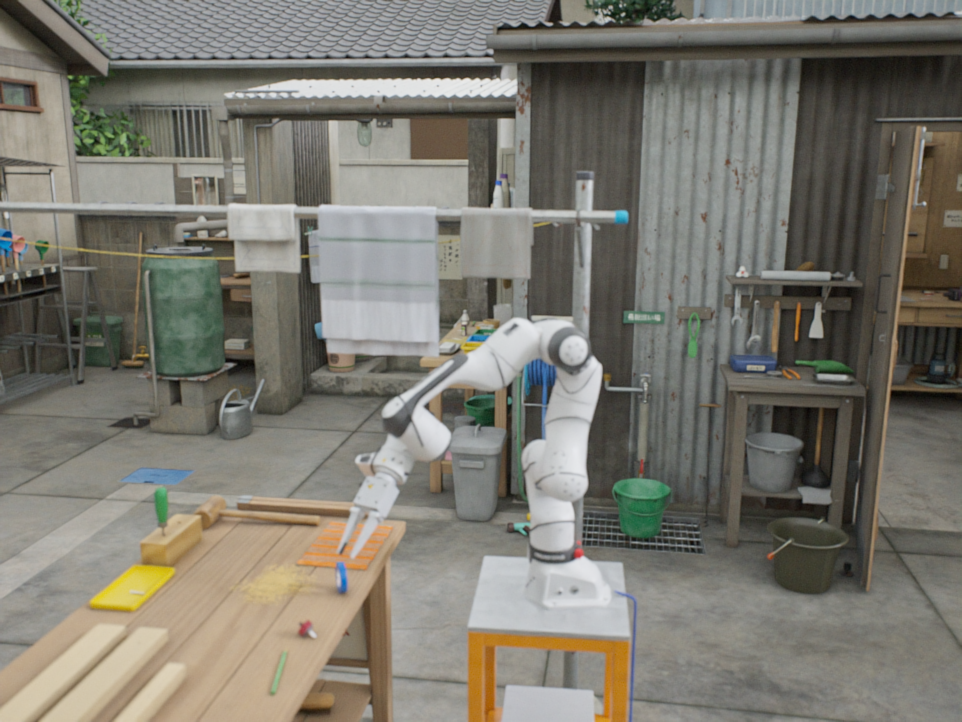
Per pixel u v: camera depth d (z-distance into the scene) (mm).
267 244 2562
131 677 1821
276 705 1728
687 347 4507
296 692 1770
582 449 2218
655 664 3277
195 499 4840
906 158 3472
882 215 4218
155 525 4497
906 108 4113
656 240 4404
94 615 2067
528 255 2424
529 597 2312
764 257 4345
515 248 2416
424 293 2489
